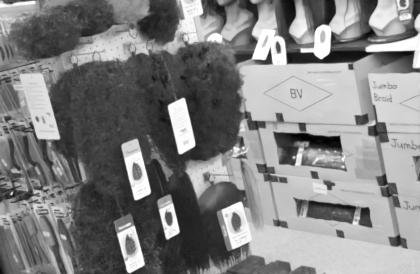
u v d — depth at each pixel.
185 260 3.137
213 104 3.100
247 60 5.265
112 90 2.720
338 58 4.765
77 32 2.643
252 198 3.307
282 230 4.861
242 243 3.236
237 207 3.218
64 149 2.775
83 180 2.904
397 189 4.235
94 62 2.852
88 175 2.733
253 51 4.800
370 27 4.470
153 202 3.013
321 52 4.447
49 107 2.634
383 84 4.083
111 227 2.861
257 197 3.306
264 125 4.732
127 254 2.852
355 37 4.437
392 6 4.217
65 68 2.821
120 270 2.885
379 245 4.416
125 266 2.888
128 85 2.761
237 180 5.032
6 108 3.124
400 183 4.210
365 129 4.250
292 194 4.751
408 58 4.325
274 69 4.534
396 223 4.344
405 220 4.258
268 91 4.614
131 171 2.752
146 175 2.790
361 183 4.382
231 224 3.209
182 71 3.028
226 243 3.203
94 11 2.715
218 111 3.094
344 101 4.279
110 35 2.929
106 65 2.722
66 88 2.746
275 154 4.750
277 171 4.783
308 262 4.395
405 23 4.208
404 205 4.231
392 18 4.209
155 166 3.015
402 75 3.994
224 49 3.127
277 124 4.664
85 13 2.697
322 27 4.459
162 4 2.947
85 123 2.680
